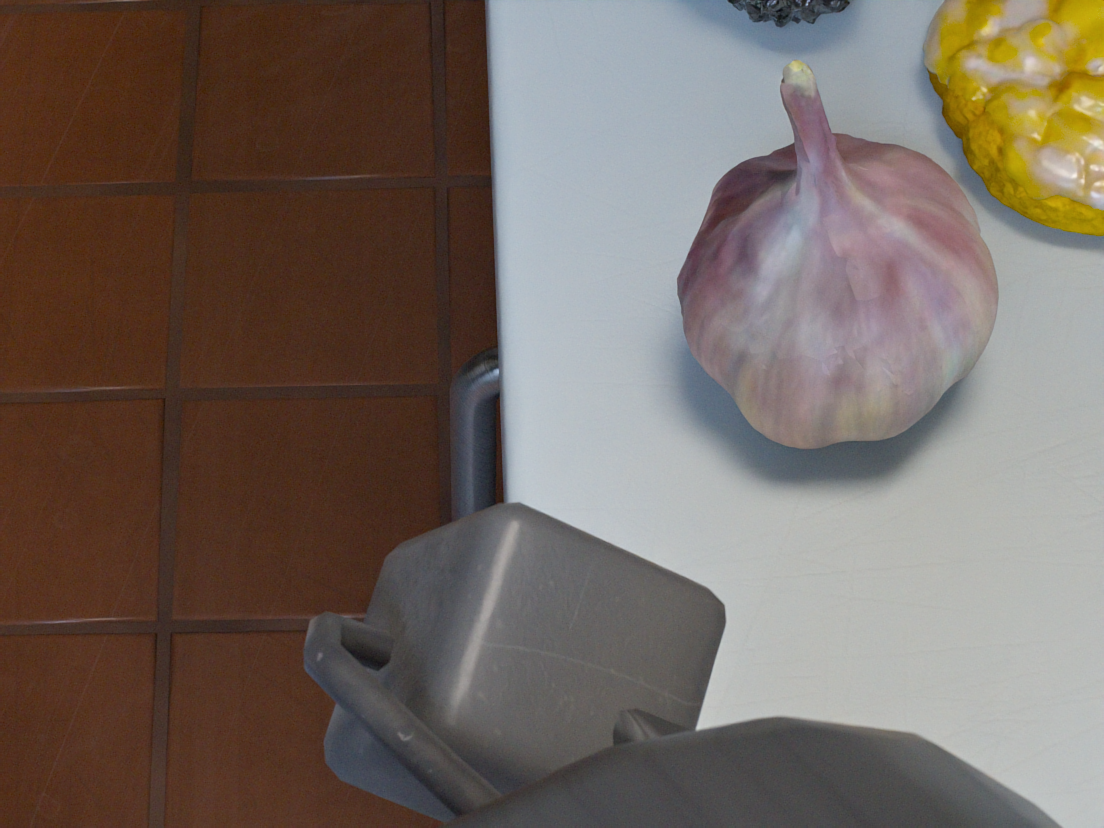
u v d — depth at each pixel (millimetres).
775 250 474
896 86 549
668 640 229
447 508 1648
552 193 531
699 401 503
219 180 1793
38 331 1718
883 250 471
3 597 1603
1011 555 485
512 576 224
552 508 489
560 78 549
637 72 550
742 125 542
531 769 222
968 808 150
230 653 1584
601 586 227
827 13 554
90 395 1692
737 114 544
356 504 1647
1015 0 539
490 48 557
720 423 500
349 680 216
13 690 1567
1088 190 514
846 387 472
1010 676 470
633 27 557
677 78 549
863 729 157
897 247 472
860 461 496
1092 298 519
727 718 465
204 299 1735
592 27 557
